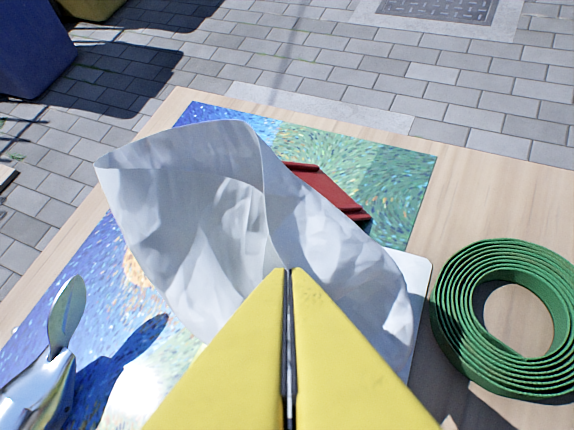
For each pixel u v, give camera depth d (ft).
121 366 1.104
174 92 1.716
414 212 1.217
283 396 0.263
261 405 0.243
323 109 5.020
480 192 1.223
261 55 5.813
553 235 1.114
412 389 0.964
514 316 1.017
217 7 6.702
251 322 0.370
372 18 5.863
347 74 5.302
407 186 1.271
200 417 0.232
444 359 0.989
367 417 0.230
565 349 0.884
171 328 1.141
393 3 5.975
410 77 5.085
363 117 4.840
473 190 1.230
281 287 0.476
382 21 5.788
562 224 1.127
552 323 0.994
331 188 1.248
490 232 1.148
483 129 4.461
